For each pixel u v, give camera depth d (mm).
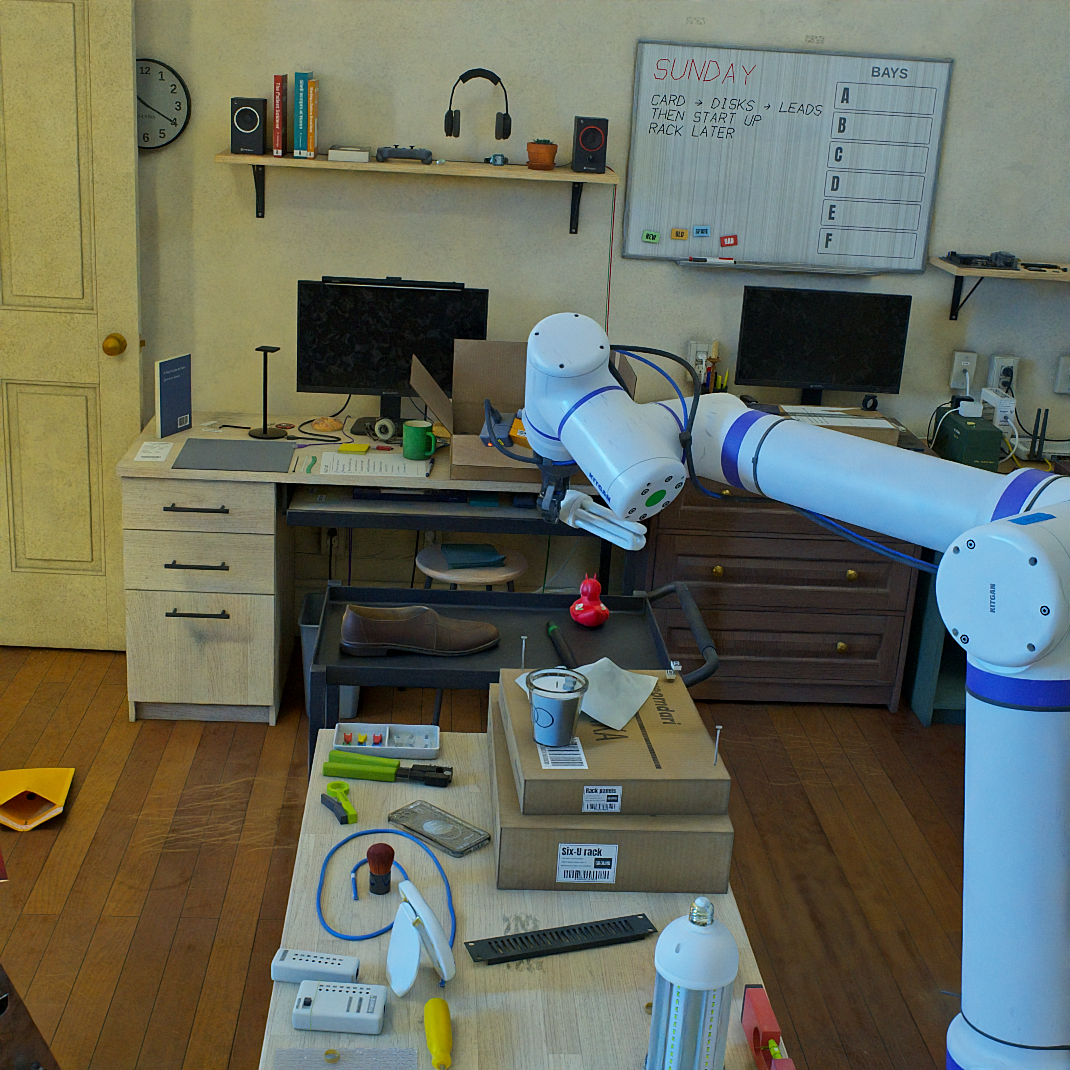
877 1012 3045
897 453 1654
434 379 4308
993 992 1433
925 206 4437
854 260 4477
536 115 4303
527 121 4306
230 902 3291
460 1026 1753
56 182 4100
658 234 4413
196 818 3629
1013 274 4275
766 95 4310
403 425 4058
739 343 4413
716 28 4254
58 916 3199
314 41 4204
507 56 4246
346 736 2426
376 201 4354
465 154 4326
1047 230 4492
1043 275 4280
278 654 4157
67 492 4380
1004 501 1516
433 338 4269
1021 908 1399
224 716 4139
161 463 3898
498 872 2033
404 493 4071
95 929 3162
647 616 2892
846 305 4379
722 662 4376
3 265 4175
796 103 4322
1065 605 1303
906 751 4213
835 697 4448
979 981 1447
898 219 4445
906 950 3265
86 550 4438
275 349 4135
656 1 4221
